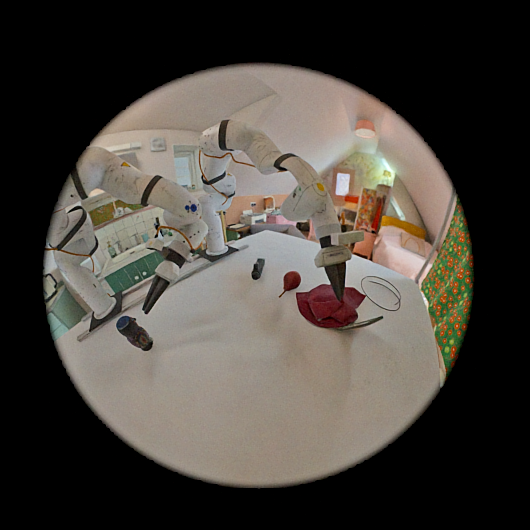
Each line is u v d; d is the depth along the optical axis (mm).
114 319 330
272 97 511
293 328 340
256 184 1936
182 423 140
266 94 488
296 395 199
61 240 121
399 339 248
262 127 833
